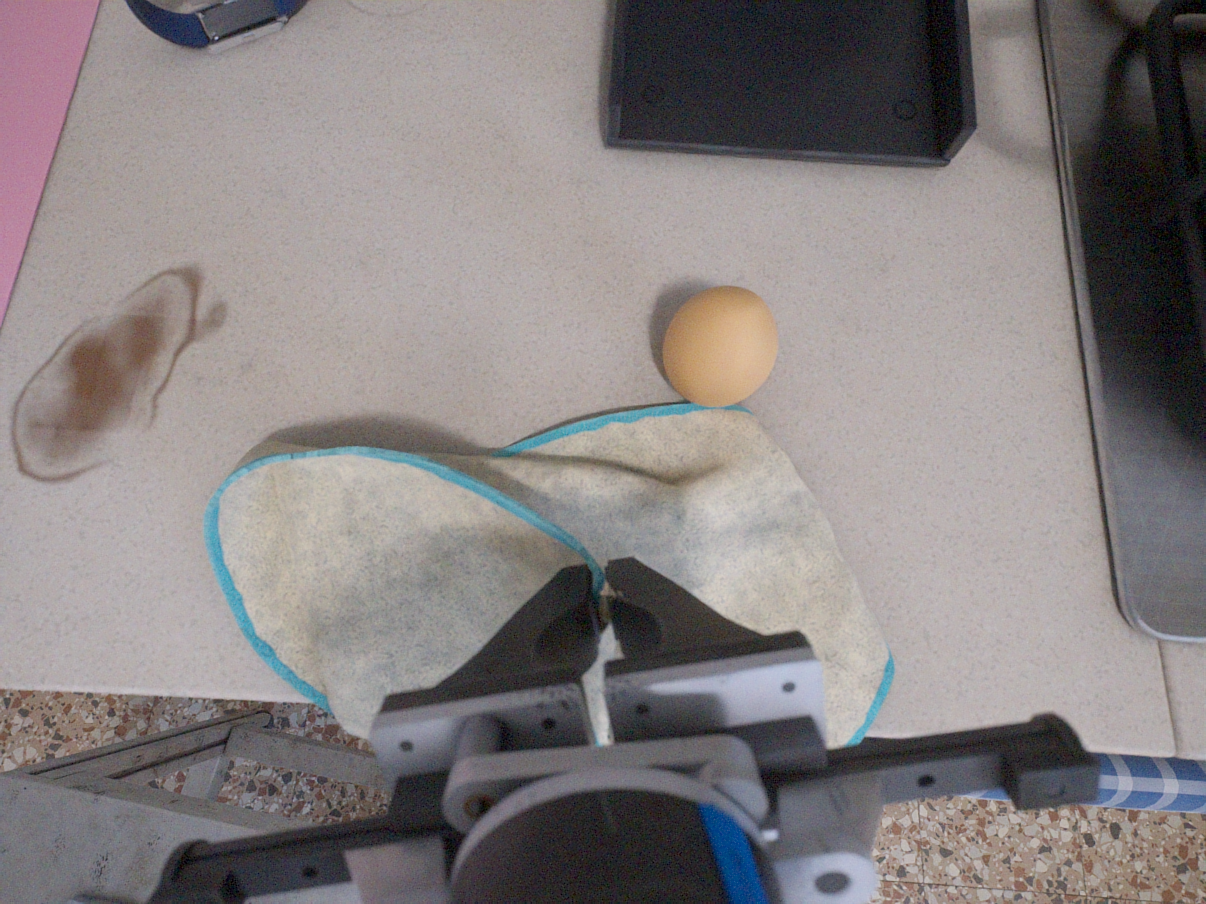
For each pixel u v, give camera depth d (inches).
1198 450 10.00
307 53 11.88
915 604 9.58
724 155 11.50
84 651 9.22
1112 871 40.61
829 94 11.33
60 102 11.43
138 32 11.91
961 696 9.27
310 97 11.64
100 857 23.39
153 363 10.32
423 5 12.20
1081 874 40.53
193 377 10.27
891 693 9.26
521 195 11.22
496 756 4.50
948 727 9.16
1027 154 11.60
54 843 23.48
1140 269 10.77
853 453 10.15
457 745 4.88
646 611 6.70
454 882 4.08
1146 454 9.97
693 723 5.10
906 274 10.96
